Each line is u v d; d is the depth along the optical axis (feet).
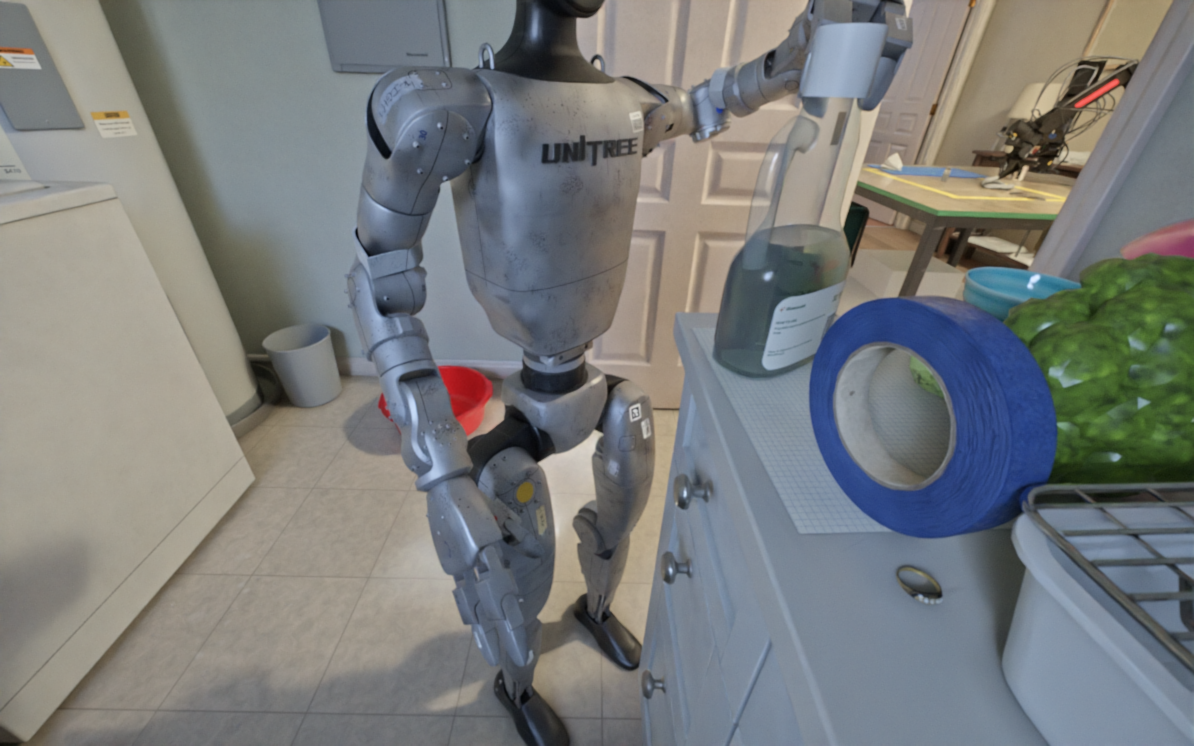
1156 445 0.773
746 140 4.436
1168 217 1.860
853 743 0.587
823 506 0.920
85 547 3.145
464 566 1.365
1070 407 0.815
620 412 2.323
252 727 3.017
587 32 4.003
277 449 5.284
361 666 3.349
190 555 4.087
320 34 4.609
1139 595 0.488
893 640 0.699
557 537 4.353
